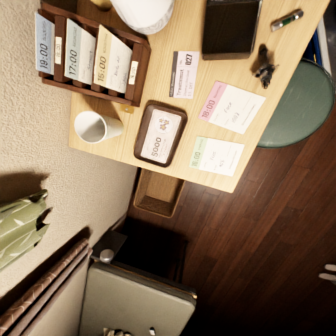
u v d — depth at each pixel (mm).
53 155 478
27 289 573
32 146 407
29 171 423
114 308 972
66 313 968
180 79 391
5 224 331
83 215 760
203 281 1619
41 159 445
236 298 1605
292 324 1571
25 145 390
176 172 472
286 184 1164
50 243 604
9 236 358
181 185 1215
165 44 375
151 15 300
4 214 325
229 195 1275
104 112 457
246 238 1368
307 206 1184
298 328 1572
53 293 584
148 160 469
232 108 389
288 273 1397
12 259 380
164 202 1388
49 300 566
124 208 1348
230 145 417
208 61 370
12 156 371
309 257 1311
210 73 376
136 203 1268
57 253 669
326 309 1439
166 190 1364
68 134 504
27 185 432
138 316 950
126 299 922
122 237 1114
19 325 456
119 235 1125
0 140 337
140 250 1652
